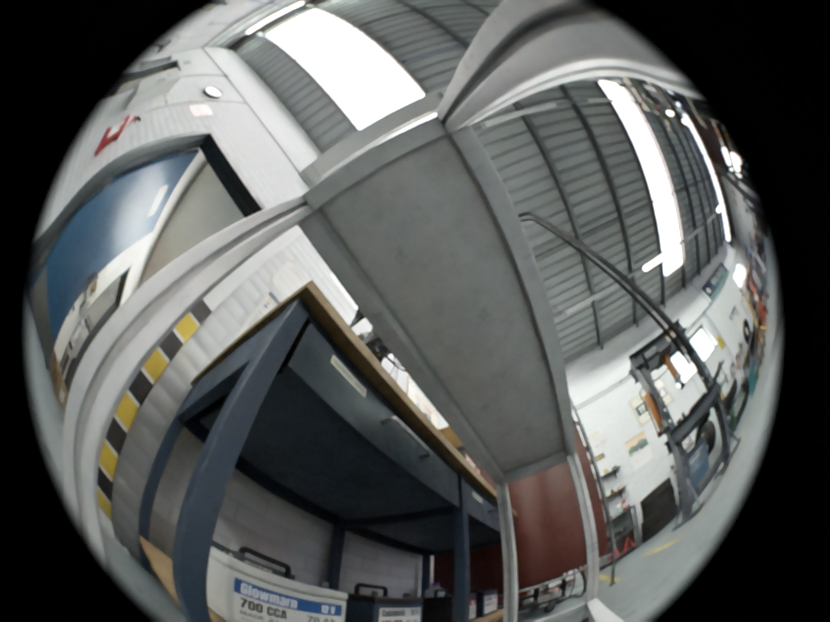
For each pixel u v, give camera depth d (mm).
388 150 361
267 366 404
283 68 2212
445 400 645
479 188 411
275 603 208
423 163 402
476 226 460
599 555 750
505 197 392
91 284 839
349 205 448
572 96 2149
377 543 1193
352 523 961
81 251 397
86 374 54
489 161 360
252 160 1631
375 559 1103
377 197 439
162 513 392
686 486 560
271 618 167
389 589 1011
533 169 3192
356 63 2326
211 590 144
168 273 148
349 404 565
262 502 809
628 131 2156
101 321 1663
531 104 2563
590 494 1139
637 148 2407
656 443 2569
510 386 668
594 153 2785
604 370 4334
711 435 1137
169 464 542
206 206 1973
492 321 566
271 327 530
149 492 357
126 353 97
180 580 70
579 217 3471
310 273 1853
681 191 2300
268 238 286
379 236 479
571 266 3973
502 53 69
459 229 465
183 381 749
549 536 1103
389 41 2053
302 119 2864
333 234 461
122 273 1623
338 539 913
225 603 125
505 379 655
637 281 3918
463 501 824
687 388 2571
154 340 124
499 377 651
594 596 260
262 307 1300
